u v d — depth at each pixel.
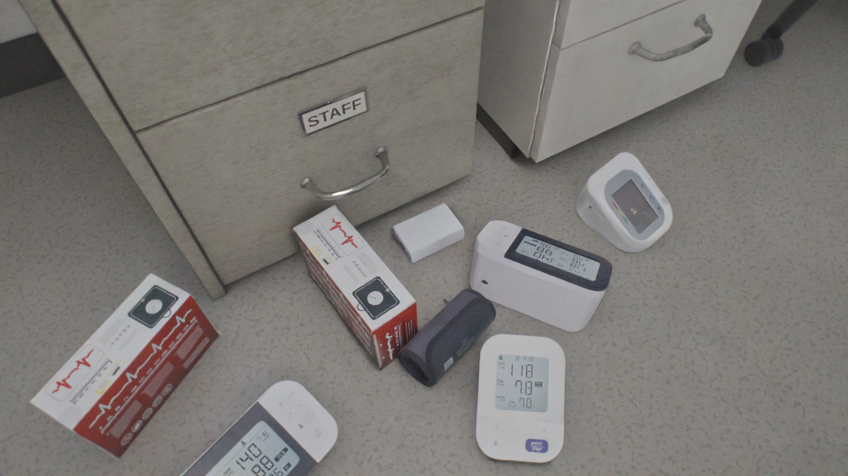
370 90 0.717
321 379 0.795
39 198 0.972
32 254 0.910
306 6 0.589
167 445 0.746
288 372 0.801
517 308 0.845
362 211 0.889
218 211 0.735
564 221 0.944
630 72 0.898
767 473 0.726
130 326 0.708
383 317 0.714
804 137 1.047
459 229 0.906
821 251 0.910
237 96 0.628
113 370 0.676
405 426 0.759
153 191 0.660
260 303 0.861
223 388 0.788
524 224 0.940
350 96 0.705
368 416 0.767
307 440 0.702
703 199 0.968
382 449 0.743
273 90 0.643
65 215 0.952
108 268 0.895
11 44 1.051
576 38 0.769
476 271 0.844
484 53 0.947
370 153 0.802
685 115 1.079
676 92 1.022
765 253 0.908
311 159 0.752
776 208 0.958
